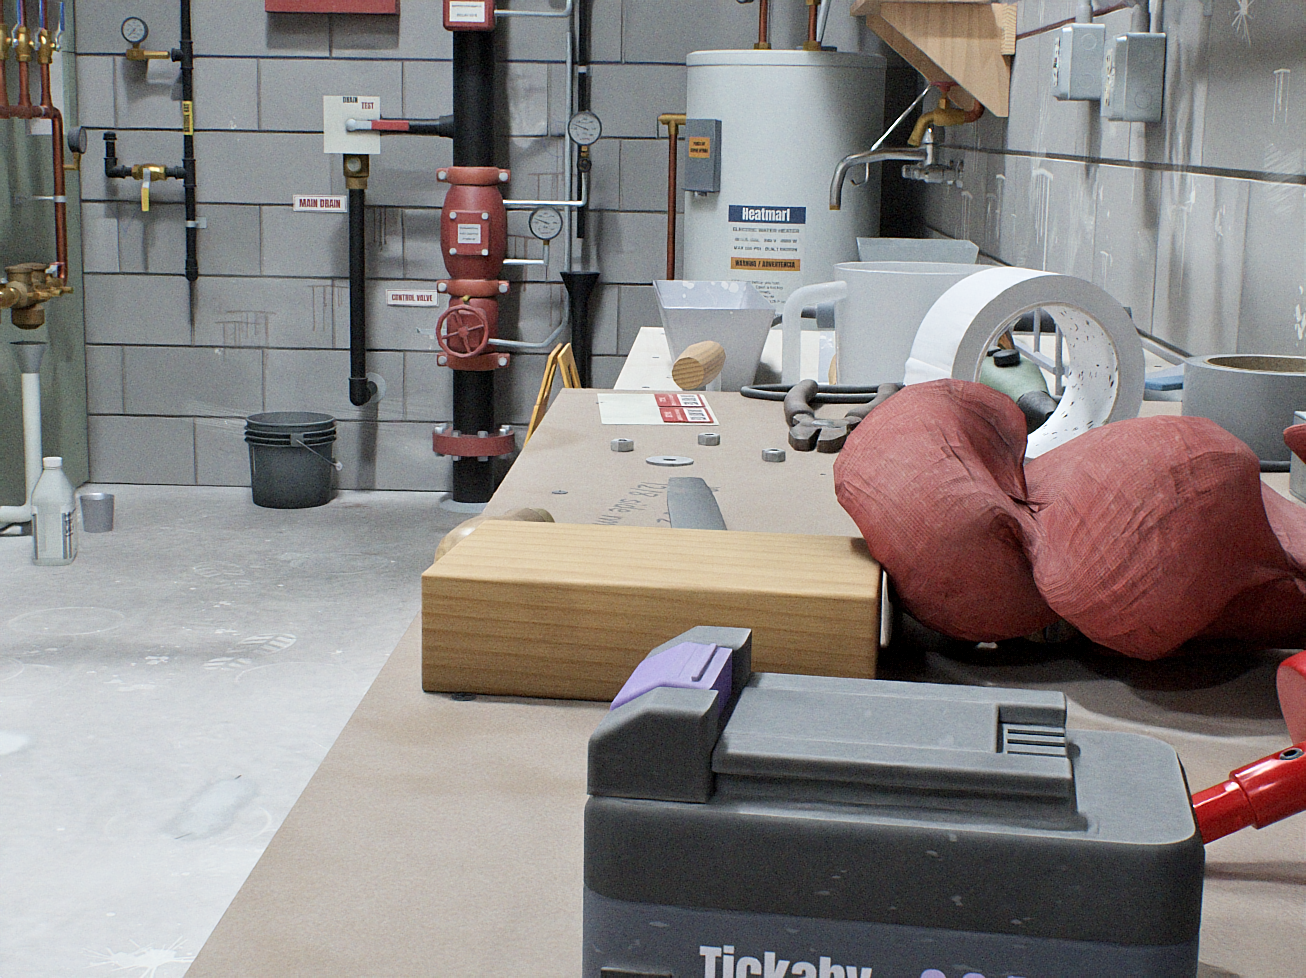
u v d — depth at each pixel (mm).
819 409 1266
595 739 383
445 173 5393
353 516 5408
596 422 1194
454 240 5351
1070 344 1041
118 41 5587
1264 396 1083
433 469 5769
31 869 2843
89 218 5678
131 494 5666
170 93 5607
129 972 2507
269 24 5563
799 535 685
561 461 1055
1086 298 988
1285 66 1841
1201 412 1111
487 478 5526
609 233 5629
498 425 5741
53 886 2782
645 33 5528
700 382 1584
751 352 1911
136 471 5805
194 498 5623
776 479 1012
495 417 5735
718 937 380
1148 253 2422
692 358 1582
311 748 3411
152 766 3302
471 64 5307
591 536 677
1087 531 614
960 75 3663
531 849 491
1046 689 640
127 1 5567
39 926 2644
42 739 3434
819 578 620
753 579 617
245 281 5693
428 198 5632
